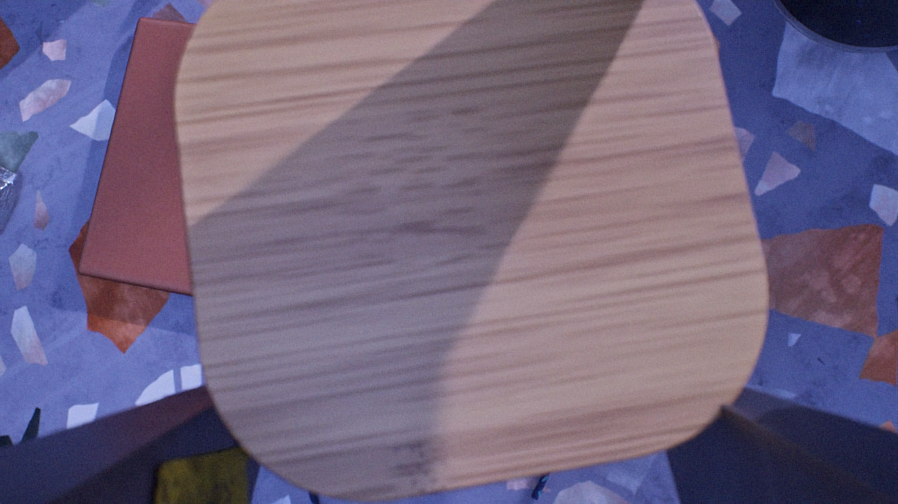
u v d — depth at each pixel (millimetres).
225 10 94
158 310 376
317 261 89
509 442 87
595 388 89
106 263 376
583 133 94
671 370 89
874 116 340
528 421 87
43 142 398
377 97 93
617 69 96
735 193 94
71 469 64
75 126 397
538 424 87
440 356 88
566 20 96
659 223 92
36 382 380
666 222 92
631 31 97
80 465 66
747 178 345
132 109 386
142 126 383
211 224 89
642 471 334
